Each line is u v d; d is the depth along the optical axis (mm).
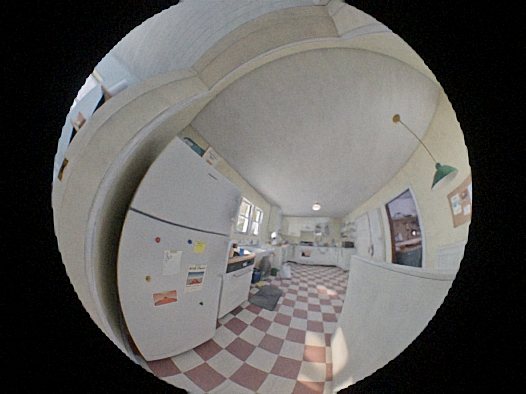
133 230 177
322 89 455
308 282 1747
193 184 478
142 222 221
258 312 767
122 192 214
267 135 1081
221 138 1192
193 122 919
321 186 1888
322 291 1243
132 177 288
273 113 801
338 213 3380
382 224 1165
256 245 2419
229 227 733
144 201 238
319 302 911
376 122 447
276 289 1452
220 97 655
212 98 652
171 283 257
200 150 625
